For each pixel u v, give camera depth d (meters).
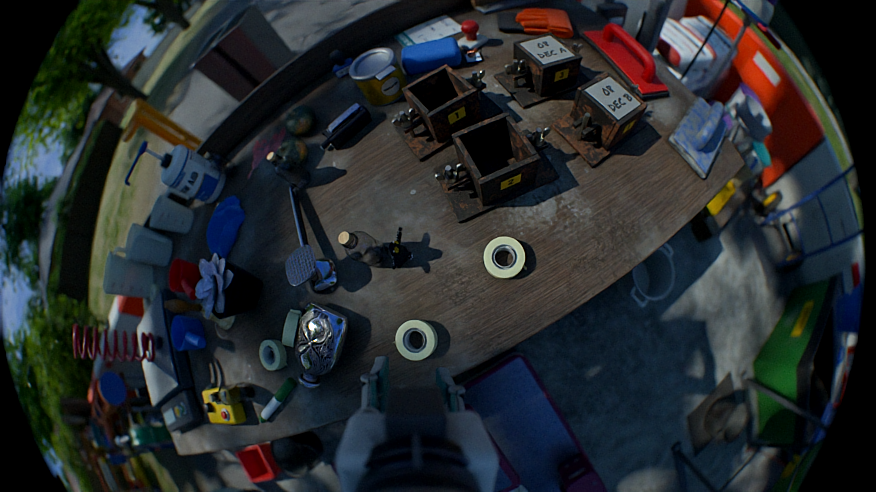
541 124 0.403
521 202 0.386
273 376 0.424
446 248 0.398
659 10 0.350
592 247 0.349
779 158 0.594
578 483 0.607
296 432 0.392
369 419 0.144
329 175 0.478
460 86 0.381
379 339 0.393
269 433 0.404
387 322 0.396
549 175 0.376
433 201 0.418
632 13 0.738
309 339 0.372
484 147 0.390
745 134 0.480
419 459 0.098
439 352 0.370
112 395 0.784
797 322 0.453
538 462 0.788
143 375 1.254
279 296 0.452
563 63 0.336
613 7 0.494
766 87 0.448
